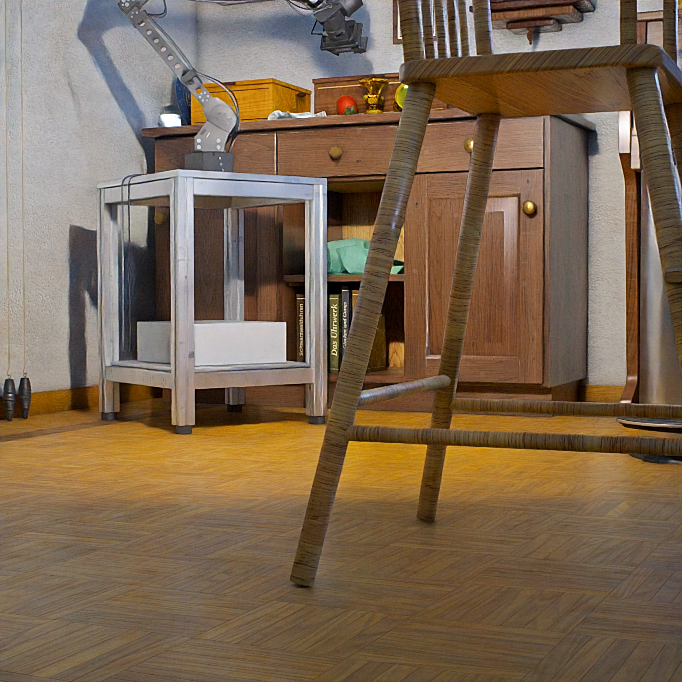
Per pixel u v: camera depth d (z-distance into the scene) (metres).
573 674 1.081
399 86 3.380
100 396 3.239
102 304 3.214
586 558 1.552
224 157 3.140
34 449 2.635
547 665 1.108
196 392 3.719
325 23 3.146
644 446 1.279
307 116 3.502
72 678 1.072
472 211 1.687
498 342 3.281
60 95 3.460
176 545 1.637
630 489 2.090
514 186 3.245
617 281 3.575
